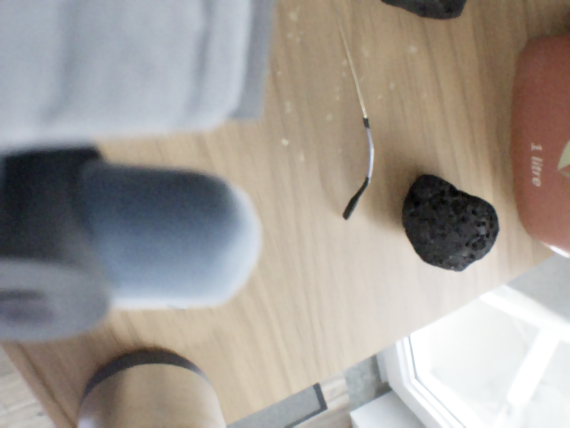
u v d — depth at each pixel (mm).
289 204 240
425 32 239
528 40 264
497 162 283
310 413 1393
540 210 275
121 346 231
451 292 301
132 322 229
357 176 250
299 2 211
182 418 188
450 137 264
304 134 232
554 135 243
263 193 233
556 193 255
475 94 262
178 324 238
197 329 243
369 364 1419
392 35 233
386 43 233
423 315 298
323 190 245
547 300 413
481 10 247
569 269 373
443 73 250
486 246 242
